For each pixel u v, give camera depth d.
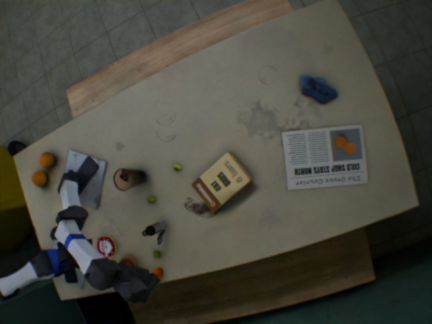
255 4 1.316
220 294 1.538
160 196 1.293
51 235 1.038
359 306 1.177
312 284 1.339
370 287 1.288
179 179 1.252
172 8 1.950
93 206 1.424
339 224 1.010
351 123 0.959
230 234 1.186
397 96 1.429
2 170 2.272
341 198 1.000
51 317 1.862
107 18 2.165
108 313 2.153
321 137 1.007
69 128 1.455
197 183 1.174
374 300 1.153
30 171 1.592
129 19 2.091
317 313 1.314
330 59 0.962
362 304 1.179
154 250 1.329
